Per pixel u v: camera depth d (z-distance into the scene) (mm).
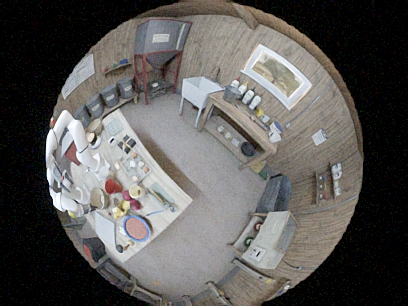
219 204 1457
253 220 1319
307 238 438
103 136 557
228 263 976
